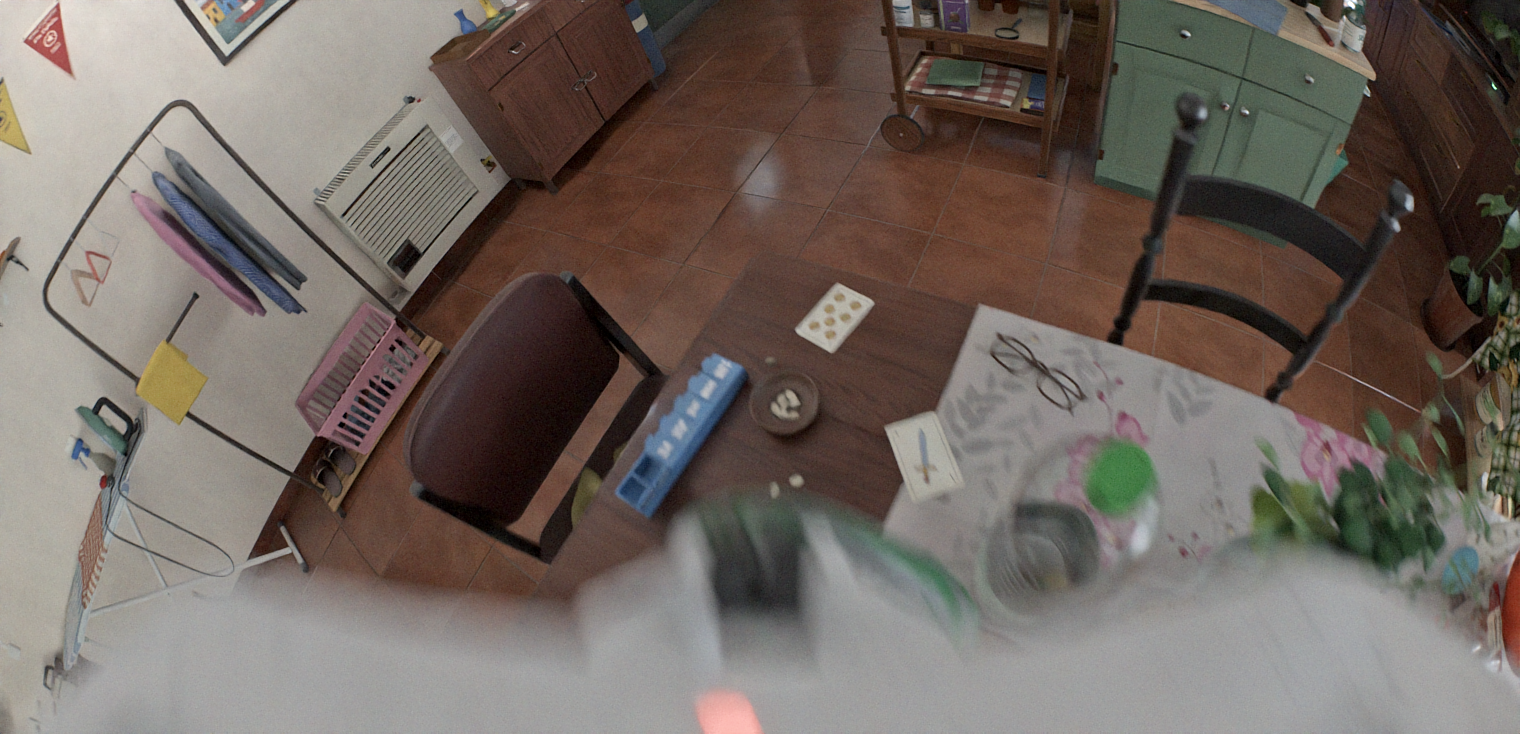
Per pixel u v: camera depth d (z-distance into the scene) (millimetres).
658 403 746
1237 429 490
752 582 96
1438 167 917
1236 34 874
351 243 1948
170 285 1306
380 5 1625
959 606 181
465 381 782
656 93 2702
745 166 2153
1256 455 467
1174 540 465
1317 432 441
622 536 659
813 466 640
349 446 1814
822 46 2538
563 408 1006
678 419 691
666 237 2057
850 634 74
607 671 57
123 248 1093
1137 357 579
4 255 583
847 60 2405
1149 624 55
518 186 2554
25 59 441
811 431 663
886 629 75
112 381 1150
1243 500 452
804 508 119
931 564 146
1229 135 1120
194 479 1530
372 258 2001
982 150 1860
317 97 1585
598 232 2195
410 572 1610
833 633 90
